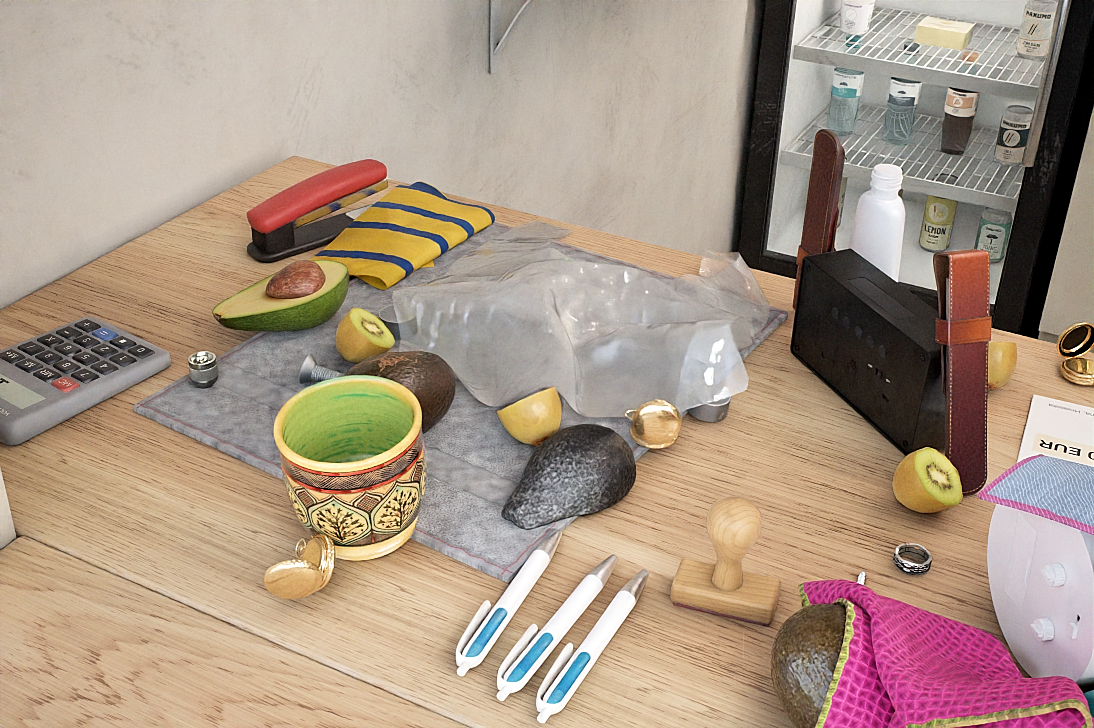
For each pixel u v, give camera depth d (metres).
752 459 0.934
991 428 0.975
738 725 0.719
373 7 1.478
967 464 0.896
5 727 0.705
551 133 1.965
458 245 1.207
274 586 0.776
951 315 0.873
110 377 0.979
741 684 0.745
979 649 0.733
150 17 1.179
